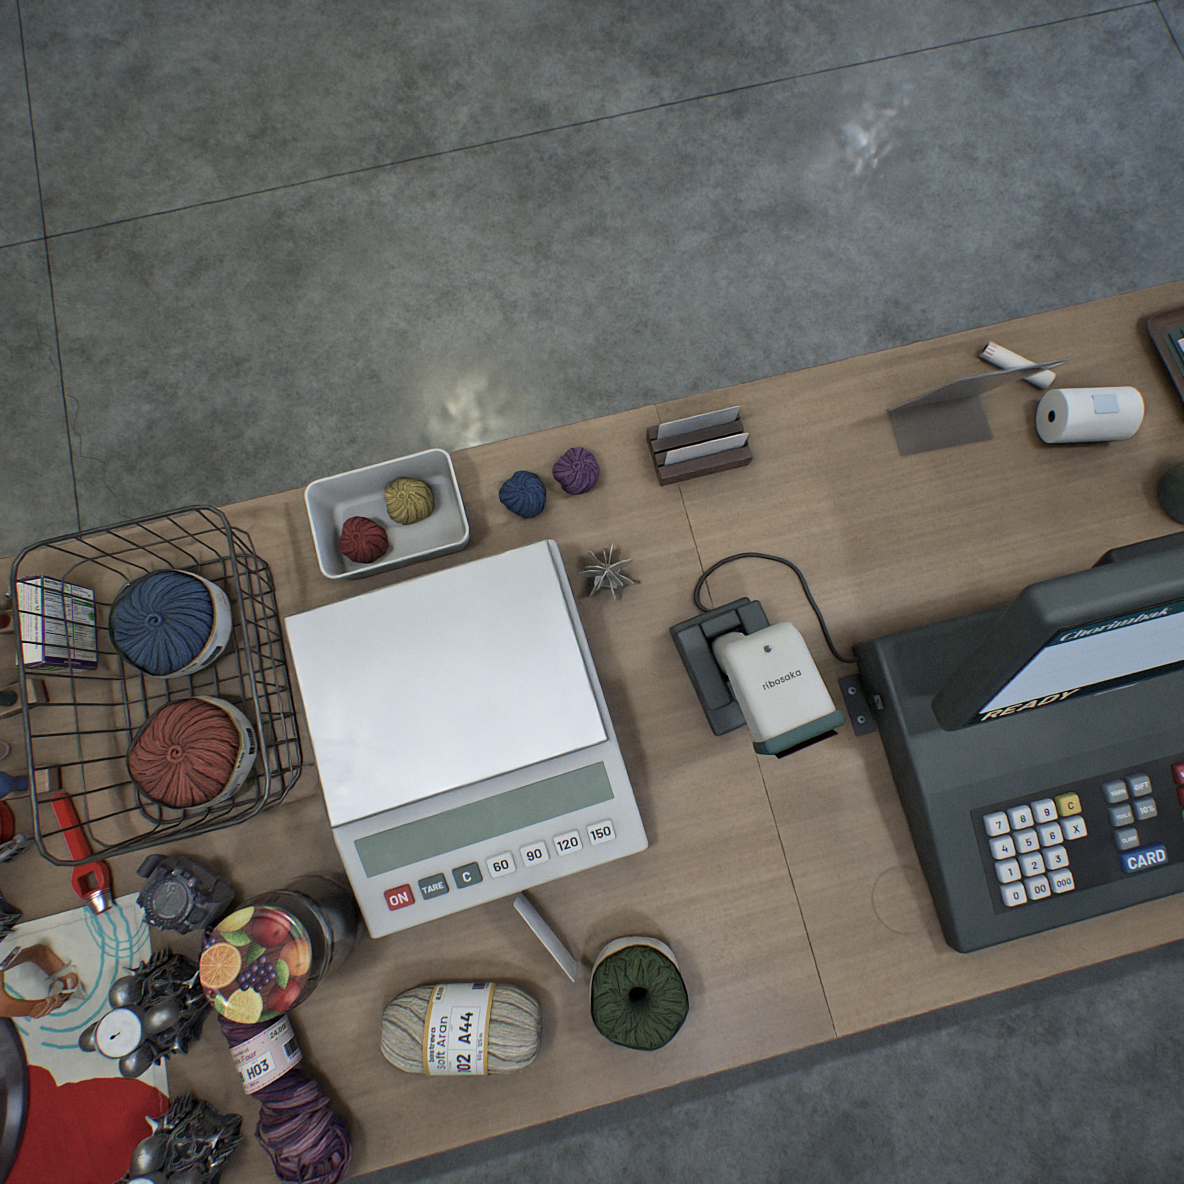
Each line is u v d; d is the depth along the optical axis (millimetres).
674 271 1844
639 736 738
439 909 671
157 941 699
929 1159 1458
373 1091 674
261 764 731
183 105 1935
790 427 804
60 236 1857
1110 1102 1479
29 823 719
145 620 691
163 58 1964
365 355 1796
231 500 1722
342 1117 670
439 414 1766
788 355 1800
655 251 1855
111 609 707
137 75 1953
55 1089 672
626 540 778
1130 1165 1458
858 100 1947
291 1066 646
